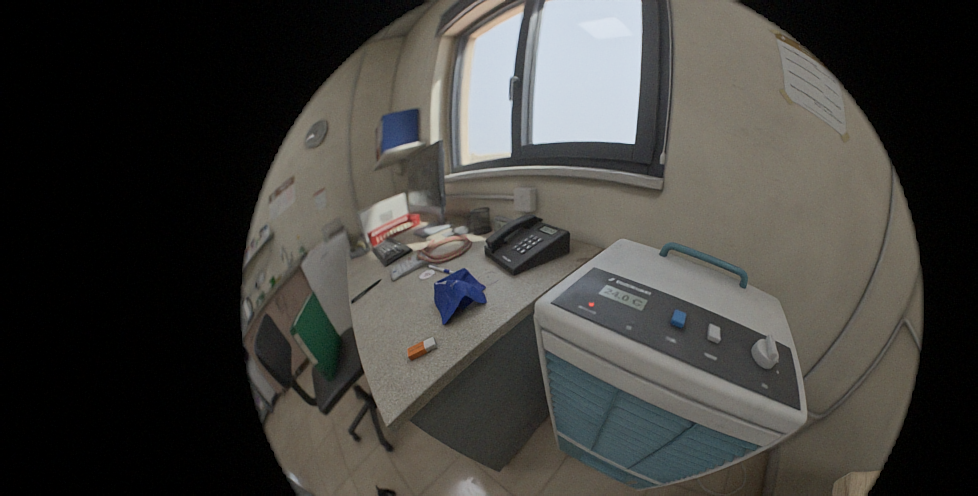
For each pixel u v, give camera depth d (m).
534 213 0.748
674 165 0.424
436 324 0.366
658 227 0.545
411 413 0.233
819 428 0.391
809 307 0.367
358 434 0.572
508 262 0.526
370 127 0.760
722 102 0.252
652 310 0.259
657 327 0.236
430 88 0.556
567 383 0.355
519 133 0.667
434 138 0.819
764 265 0.418
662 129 0.457
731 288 0.324
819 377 0.398
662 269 0.353
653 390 0.230
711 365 0.193
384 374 0.254
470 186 0.850
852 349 0.269
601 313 0.250
